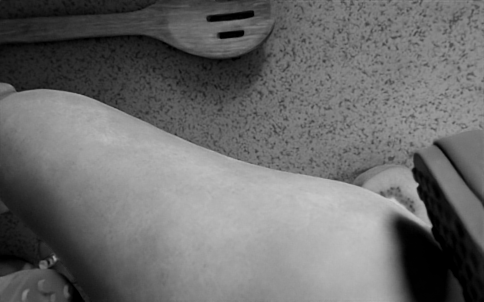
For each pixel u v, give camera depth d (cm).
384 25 32.3
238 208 8.7
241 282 7.8
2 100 11.0
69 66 40.2
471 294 6.9
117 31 36.9
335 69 33.6
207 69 36.5
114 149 9.8
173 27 35.6
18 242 44.2
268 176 9.6
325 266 7.7
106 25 37.1
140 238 8.8
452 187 6.6
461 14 30.9
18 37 40.0
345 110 33.8
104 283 9.2
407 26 31.9
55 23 38.6
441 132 32.1
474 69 31.0
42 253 37.8
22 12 40.9
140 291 8.6
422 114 32.3
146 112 38.6
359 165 34.0
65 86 40.6
